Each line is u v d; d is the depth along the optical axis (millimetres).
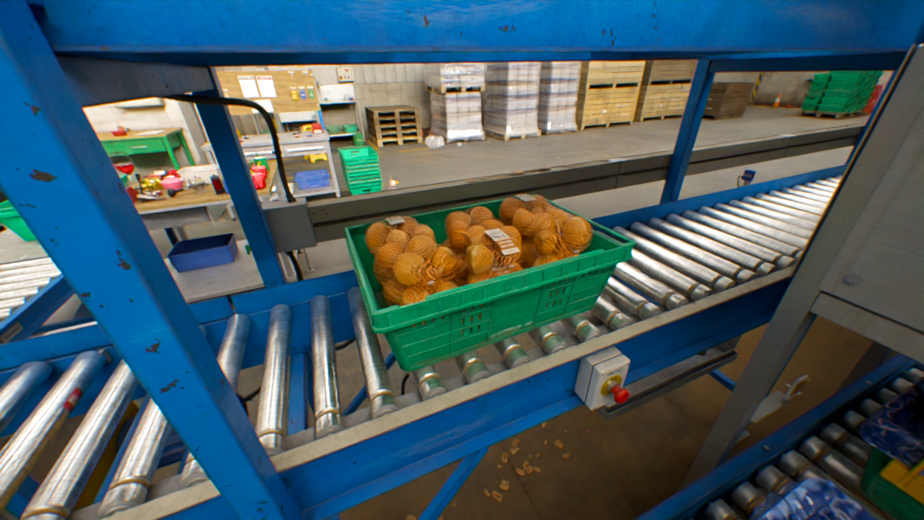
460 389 670
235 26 313
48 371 756
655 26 487
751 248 1152
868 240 492
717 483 704
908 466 576
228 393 420
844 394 886
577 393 843
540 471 1319
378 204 1000
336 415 618
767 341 645
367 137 8352
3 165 237
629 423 1492
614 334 799
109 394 665
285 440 626
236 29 314
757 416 752
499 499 1237
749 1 534
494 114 7975
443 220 960
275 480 514
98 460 628
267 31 323
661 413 1532
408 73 8138
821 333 1962
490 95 7971
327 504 658
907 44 764
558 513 1194
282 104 3883
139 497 516
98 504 538
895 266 473
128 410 732
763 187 1633
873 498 662
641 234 1310
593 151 6458
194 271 2358
